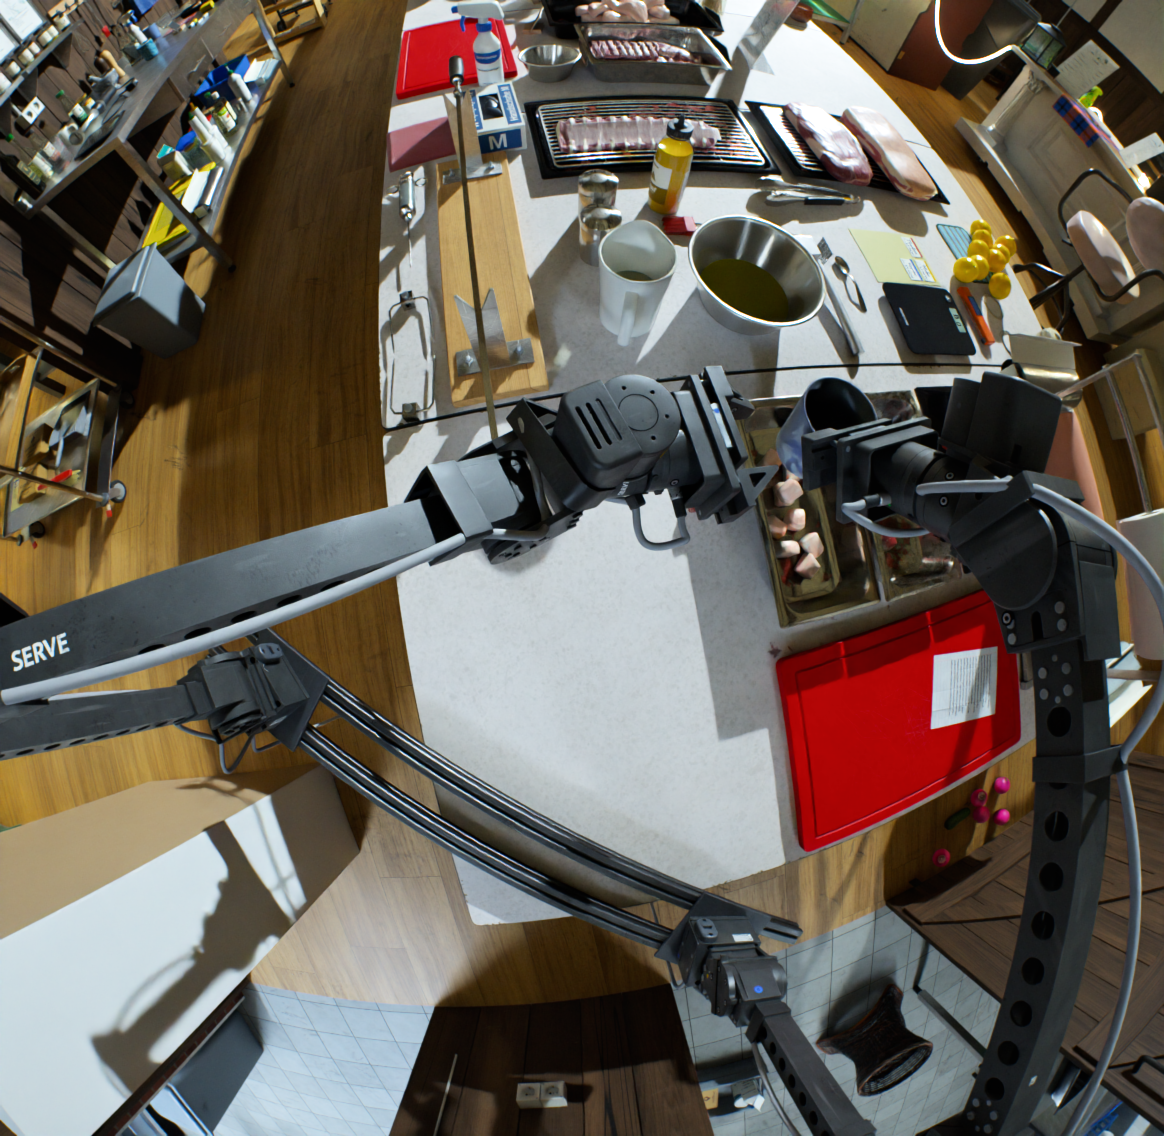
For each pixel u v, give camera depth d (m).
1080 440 0.504
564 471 0.290
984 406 0.203
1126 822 0.099
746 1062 1.109
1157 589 0.091
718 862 0.593
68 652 0.127
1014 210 1.748
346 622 1.356
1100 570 0.137
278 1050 1.071
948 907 1.018
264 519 1.395
